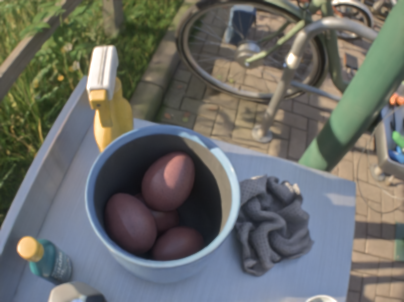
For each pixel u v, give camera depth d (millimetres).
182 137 366
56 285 426
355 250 1336
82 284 383
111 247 295
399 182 1515
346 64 1330
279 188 477
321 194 508
